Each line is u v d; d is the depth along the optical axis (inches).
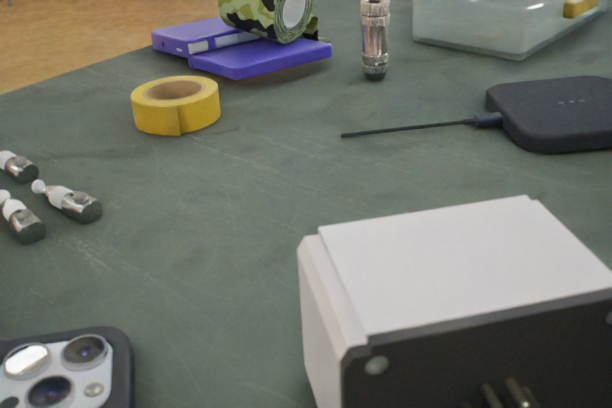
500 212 7.69
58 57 135.81
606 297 6.22
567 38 21.54
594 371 6.67
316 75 19.18
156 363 9.05
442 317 6.11
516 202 7.87
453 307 6.23
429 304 6.29
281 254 11.25
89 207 12.35
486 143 14.67
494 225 7.45
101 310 10.13
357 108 16.81
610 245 10.96
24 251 11.70
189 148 15.19
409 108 16.65
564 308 6.13
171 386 8.65
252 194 13.13
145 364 9.04
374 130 15.22
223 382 8.68
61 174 14.36
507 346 6.20
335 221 12.09
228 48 20.26
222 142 15.38
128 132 16.21
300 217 12.28
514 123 14.61
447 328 5.98
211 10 163.98
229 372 8.84
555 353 6.40
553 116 14.66
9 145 15.94
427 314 6.16
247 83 18.87
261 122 16.31
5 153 14.54
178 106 15.60
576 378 6.66
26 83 121.99
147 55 21.89
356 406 6.15
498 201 7.91
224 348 9.26
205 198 13.08
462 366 6.20
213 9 164.81
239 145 15.19
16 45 146.90
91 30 153.97
